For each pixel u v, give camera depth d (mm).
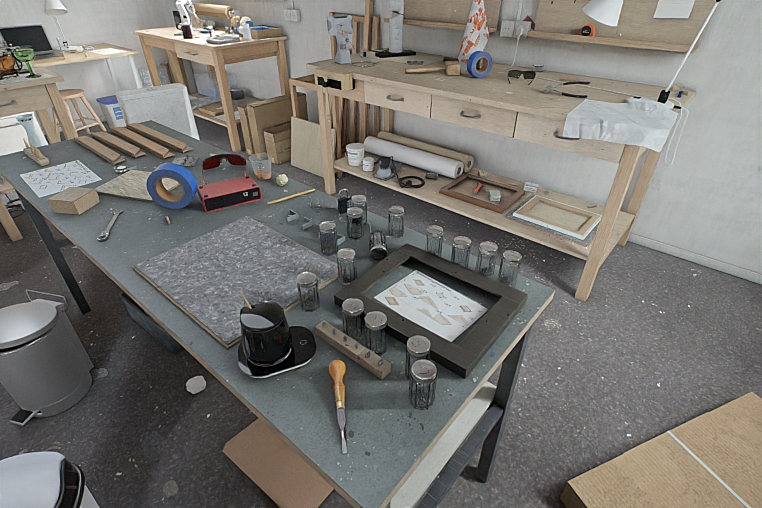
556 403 1681
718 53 2010
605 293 2237
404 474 639
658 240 2544
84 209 1309
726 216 2270
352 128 3584
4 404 1677
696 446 1422
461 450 1092
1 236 2699
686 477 1336
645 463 1373
